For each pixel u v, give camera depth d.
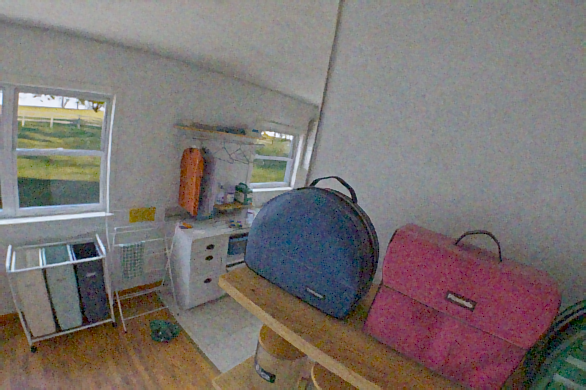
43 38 1.252
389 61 0.482
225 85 2.700
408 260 0.296
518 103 0.330
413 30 0.440
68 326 1.553
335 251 0.372
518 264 0.255
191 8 1.072
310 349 0.318
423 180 0.456
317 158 0.614
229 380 0.521
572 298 0.269
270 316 0.366
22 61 1.191
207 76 2.495
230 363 1.910
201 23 1.268
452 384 0.250
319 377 0.410
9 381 0.980
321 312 0.395
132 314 2.142
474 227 0.394
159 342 1.921
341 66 0.557
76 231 1.857
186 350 1.927
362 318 0.391
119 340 1.781
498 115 0.356
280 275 0.438
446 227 0.429
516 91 0.330
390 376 0.269
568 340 0.179
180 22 1.263
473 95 0.382
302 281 0.410
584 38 0.235
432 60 0.424
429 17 0.415
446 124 0.421
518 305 0.201
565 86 0.271
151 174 2.335
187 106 2.432
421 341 0.287
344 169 0.568
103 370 1.437
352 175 0.556
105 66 1.705
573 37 0.247
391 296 0.324
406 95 0.467
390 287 0.311
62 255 1.703
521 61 0.316
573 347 0.167
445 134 0.423
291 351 0.469
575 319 0.189
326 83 0.583
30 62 1.239
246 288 0.425
